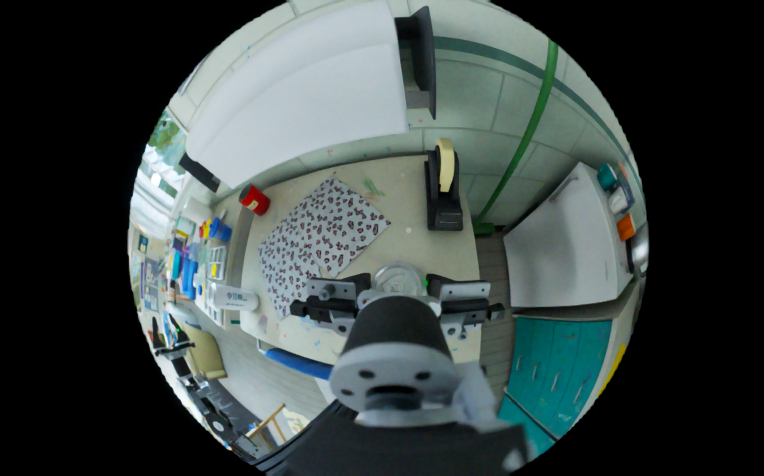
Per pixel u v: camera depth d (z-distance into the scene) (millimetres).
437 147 287
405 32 71
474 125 328
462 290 117
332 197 430
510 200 654
